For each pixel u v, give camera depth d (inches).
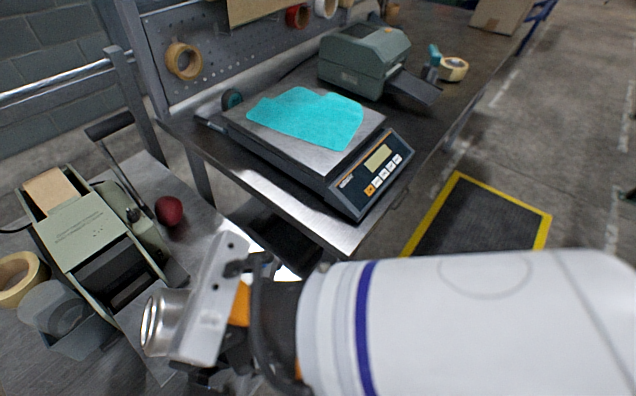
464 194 74.80
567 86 113.47
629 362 4.26
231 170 30.84
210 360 7.14
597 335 4.54
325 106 32.24
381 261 7.98
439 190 76.14
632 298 4.60
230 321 8.67
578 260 5.49
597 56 131.62
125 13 27.42
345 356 6.52
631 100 106.70
